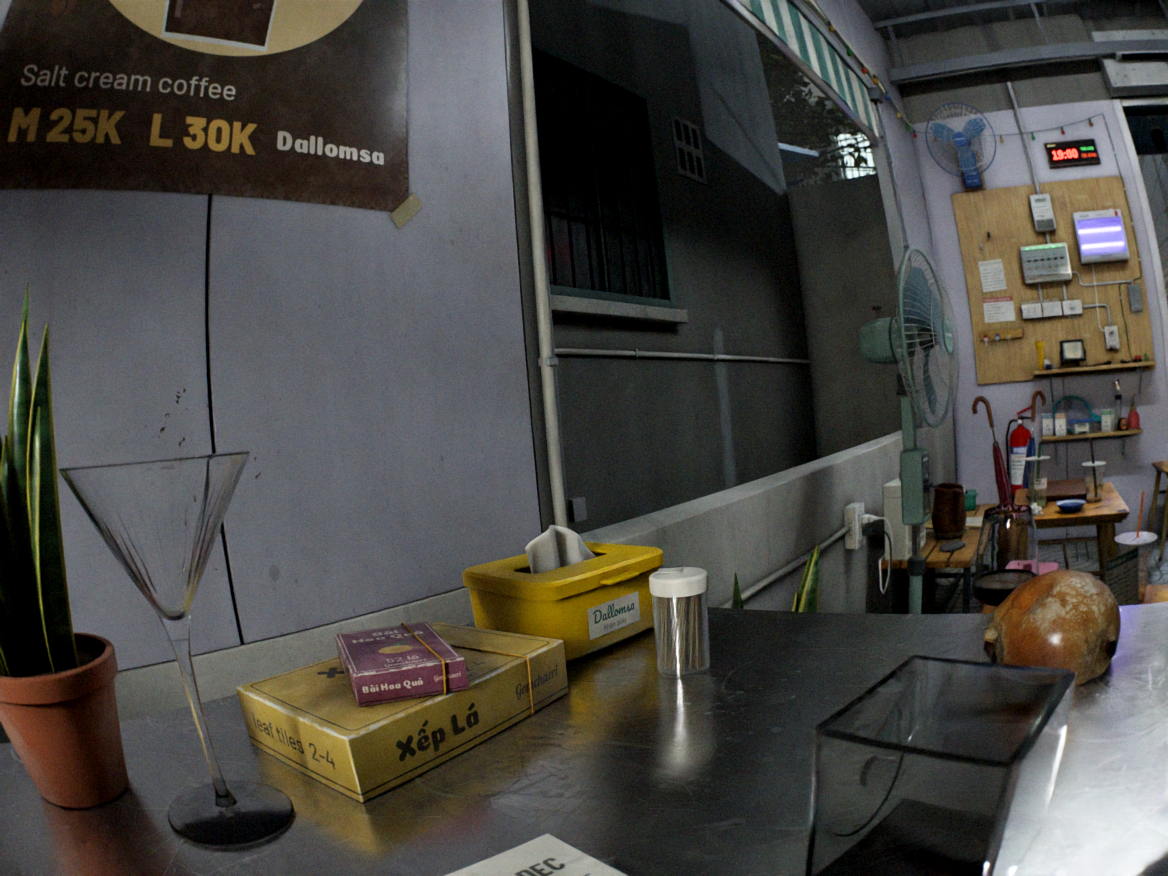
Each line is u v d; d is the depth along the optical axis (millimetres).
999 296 3358
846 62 2595
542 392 955
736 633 561
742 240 3582
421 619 766
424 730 355
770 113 4159
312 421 679
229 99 595
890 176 2868
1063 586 341
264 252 640
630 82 2870
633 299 2676
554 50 2405
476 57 884
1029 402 3299
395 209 772
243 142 613
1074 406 3121
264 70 625
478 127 883
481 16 894
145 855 222
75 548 466
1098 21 2700
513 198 930
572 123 2472
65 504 462
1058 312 3104
